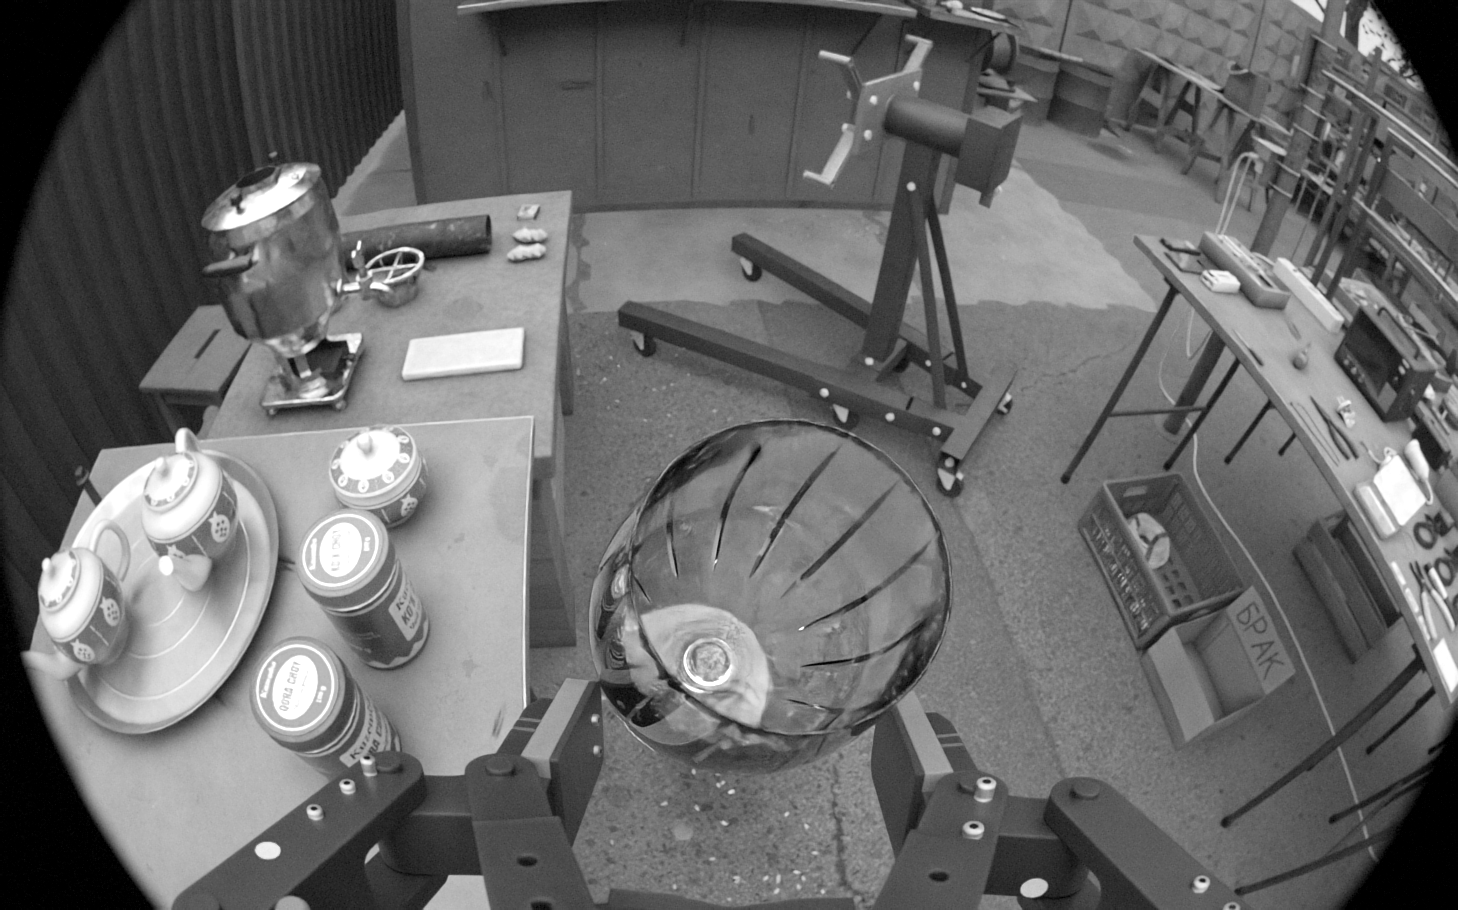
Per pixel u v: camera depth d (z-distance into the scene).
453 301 1.173
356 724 0.397
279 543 0.595
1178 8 3.983
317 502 0.639
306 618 0.542
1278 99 4.571
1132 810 0.083
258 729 0.452
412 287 1.200
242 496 0.625
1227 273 1.194
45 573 0.365
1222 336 1.079
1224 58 4.314
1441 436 0.842
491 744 0.492
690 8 1.921
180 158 1.297
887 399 1.735
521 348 1.066
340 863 0.066
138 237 1.170
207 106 1.395
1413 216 0.945
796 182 2.679
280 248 0.736
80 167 0.833
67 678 0.374
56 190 0.768
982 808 0.091
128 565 0.499
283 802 0.411
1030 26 4.150
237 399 0.952
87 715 0.372
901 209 1.540
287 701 0.367
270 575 0.549
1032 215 3.022
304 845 0.065
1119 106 4.695
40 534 0.768
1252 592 1.252
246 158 1.711
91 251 0.949
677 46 2.193
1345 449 0.841
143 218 1.164
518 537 0.641
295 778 0.430
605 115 2.340
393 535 0.624
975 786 0.095
